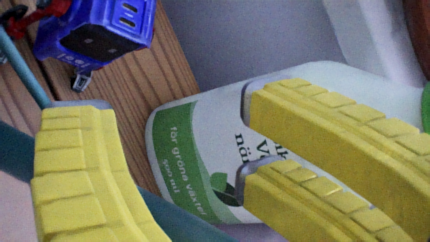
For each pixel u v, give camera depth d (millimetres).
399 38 322
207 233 182
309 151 158
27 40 307
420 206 121
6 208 279
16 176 210
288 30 385
